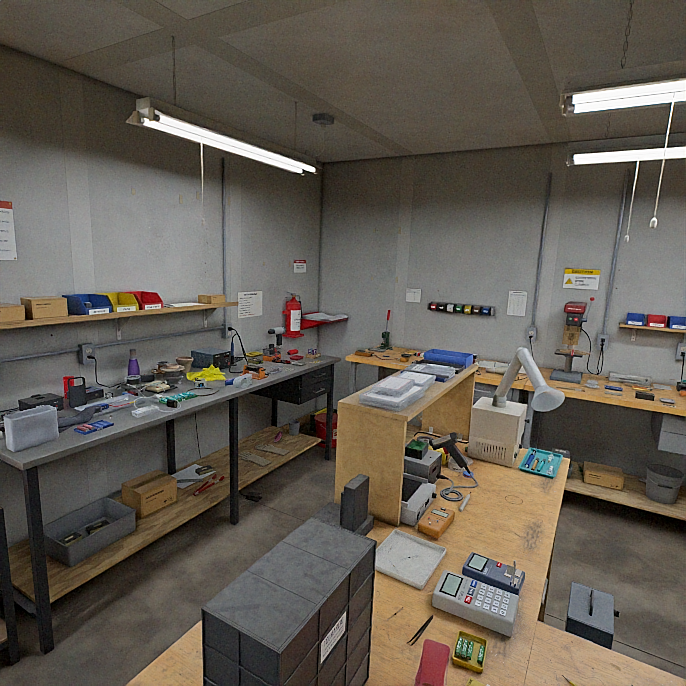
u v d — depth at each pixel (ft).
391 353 13.122
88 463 8.907
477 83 7.666
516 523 4.962
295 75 7.613
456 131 10.515
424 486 5.313
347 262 14.587
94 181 8.318
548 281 11.693
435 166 12.736
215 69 7.487
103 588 7.627
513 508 5.265
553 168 11.273
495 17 5.589
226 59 7.081
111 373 9.092
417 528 4.801
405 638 3.397
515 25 5.759
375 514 4.918
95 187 8.348
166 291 9.983
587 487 10.513
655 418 10.118
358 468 4.944
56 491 8.431
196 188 10.337
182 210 10.080
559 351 10.828
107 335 8.916
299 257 14.088
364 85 7.939
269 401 13.690
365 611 2.882
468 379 7.061
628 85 4.468
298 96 8.596
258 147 8.063
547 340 11.907
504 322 12.392
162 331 10.025
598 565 8.686
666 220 10.286
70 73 7.734
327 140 11.748
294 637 2.124
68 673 6.079
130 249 9.110
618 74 4.707
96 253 8.519
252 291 12.412
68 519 8.016
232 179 11.254
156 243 9.612
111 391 8.637
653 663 6.568
